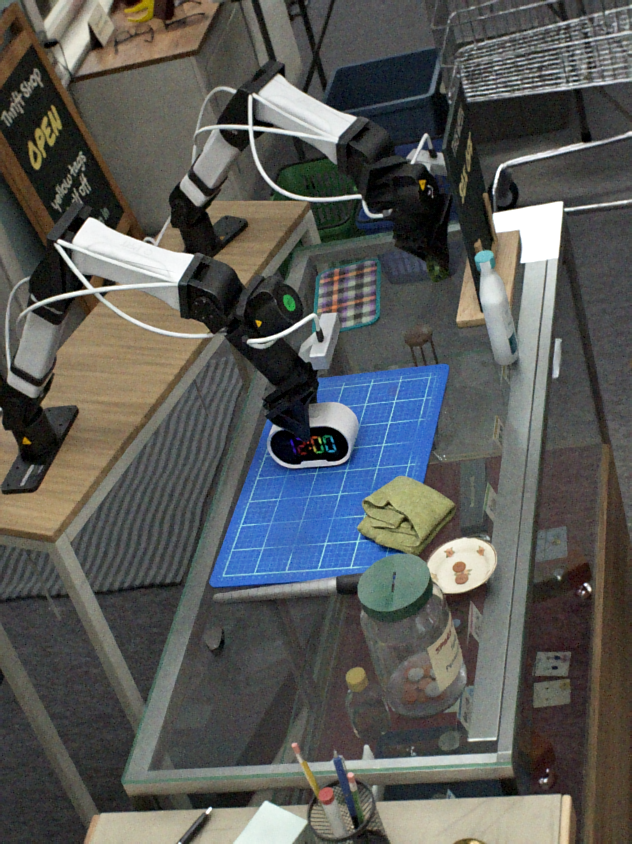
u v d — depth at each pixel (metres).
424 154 2.502
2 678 3.649
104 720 3.441
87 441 2.453
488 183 4.760
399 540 2.055
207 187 2.658
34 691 2.681
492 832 1.722
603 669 2.519
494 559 1.975
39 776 3.369
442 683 1.801
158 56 4.820
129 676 2.476
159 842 1.864
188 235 2.768
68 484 2.376
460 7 5.866
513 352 2.312
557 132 4.873
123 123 4.983
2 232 4.419
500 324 2.280
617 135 4.443
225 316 2.112
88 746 3.393
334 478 2.236
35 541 2.323
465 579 1.979
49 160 4.566
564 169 4.681
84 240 2.131
